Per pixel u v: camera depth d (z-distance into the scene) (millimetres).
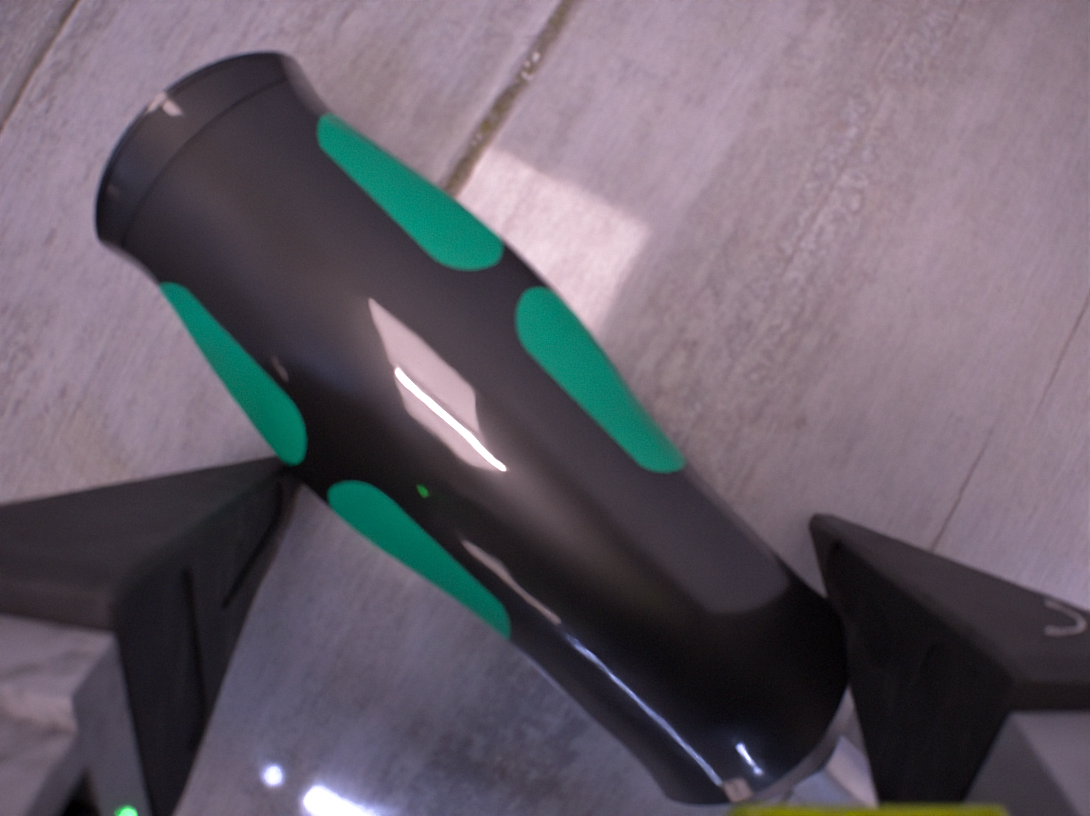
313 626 132
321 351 98
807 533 136
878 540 115
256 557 105
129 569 68
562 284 132
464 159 130
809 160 133
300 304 98
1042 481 138
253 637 132
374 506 104
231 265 98
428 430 99
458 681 134
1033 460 138
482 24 130
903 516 137
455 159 130
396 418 99
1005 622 82
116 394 129
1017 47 134
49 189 127
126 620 66
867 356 135
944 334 136
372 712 133
